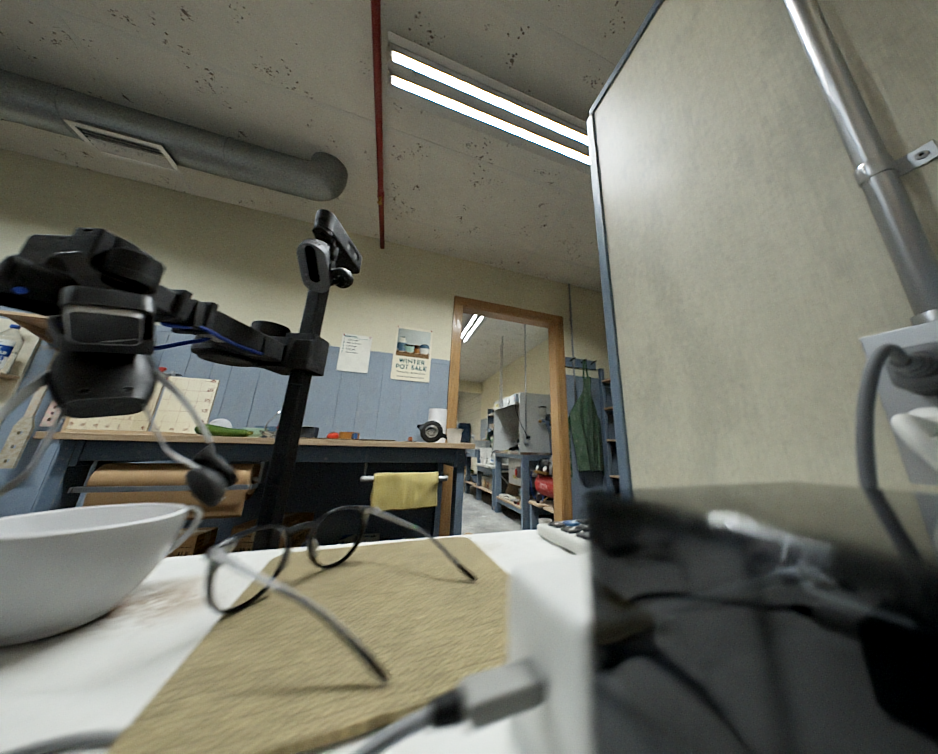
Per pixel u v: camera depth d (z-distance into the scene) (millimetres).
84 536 164
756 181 339
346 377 1974
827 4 295
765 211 327
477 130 1429
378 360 2074
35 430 1431
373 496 1205
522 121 1411
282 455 654
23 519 192
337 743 110
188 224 1882
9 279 260
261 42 1190
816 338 275
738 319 341
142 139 1370
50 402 1473
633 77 565
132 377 286
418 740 112
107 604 178
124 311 263
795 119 310
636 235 511
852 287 256
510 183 1797
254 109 1431
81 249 321
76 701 125
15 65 1284
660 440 420
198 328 474
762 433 306
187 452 1080
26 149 1659
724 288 359
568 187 1814
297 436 689
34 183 1669
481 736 114
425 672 140
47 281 278
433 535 1794
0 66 1288
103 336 266
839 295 264
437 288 2378
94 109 1304
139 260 333
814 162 291
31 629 156
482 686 85
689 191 421
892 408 200
